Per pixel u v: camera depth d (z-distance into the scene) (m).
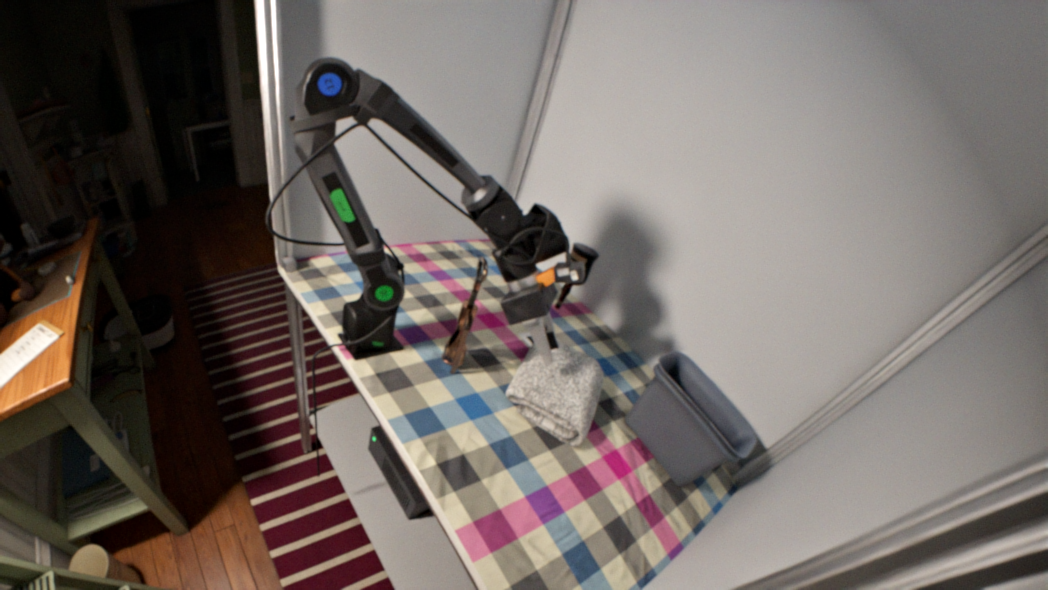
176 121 3.117
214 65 3.139
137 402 1.240
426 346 0.601
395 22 0.329
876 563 0.055
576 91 0.419
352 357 0.578
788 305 0.302
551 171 0.606
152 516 1.283
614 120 0.400
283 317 1.845
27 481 0.950
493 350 0.607
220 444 1.442
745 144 0.229
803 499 0.202
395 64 0.405
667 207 0.423
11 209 1.244
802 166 0.173
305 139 0.289
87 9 1.021
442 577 0.977
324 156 0.311
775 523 0.222
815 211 0.192
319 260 0.746
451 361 0.559
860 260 0.164
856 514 0.109
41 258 0.834
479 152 0.618
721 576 0.234
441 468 0.481
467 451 0.496
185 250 2.323
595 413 0.548
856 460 0.150
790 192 0.211
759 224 0.284
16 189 1.179
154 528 1.260
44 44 1.096
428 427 0.514
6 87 0.791
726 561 0.253
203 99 3.493
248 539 1.255
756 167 0.236
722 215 0.336
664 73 0.257
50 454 1.121
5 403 0.519
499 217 0.369
